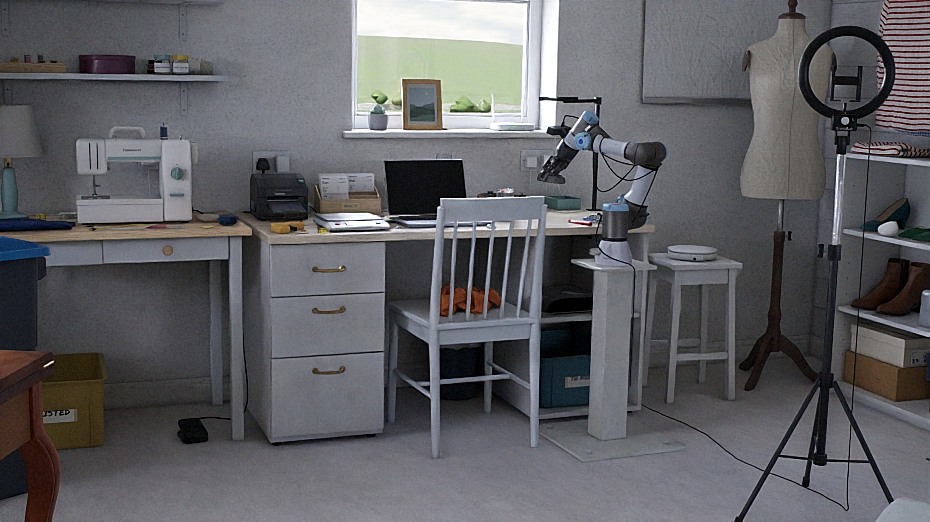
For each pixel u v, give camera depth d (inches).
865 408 183.85
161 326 177.19
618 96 198.13
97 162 156.84
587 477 149.86
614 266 158.93
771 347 197.61
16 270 135.30
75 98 168.02
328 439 163.37
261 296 161.06
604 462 155.84
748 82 205.55
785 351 198.39
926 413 174.47
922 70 178.00
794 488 147.05
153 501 138.41
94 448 157.27
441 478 148.47
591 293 180.81
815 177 190.75
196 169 175.52
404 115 188.62
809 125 190.07
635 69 198.48
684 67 200.68
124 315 175.02
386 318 189.59
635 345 177.51
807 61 129.46
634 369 178.07
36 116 166.54
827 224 213.86
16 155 156.85
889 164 189.98
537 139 194.13
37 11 164.49
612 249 159.87
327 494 142.00
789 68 187.97
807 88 129.88
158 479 145.91
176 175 158.70
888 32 184.60
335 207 176.21
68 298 171.83
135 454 155.21
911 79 180.18
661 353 207.99
